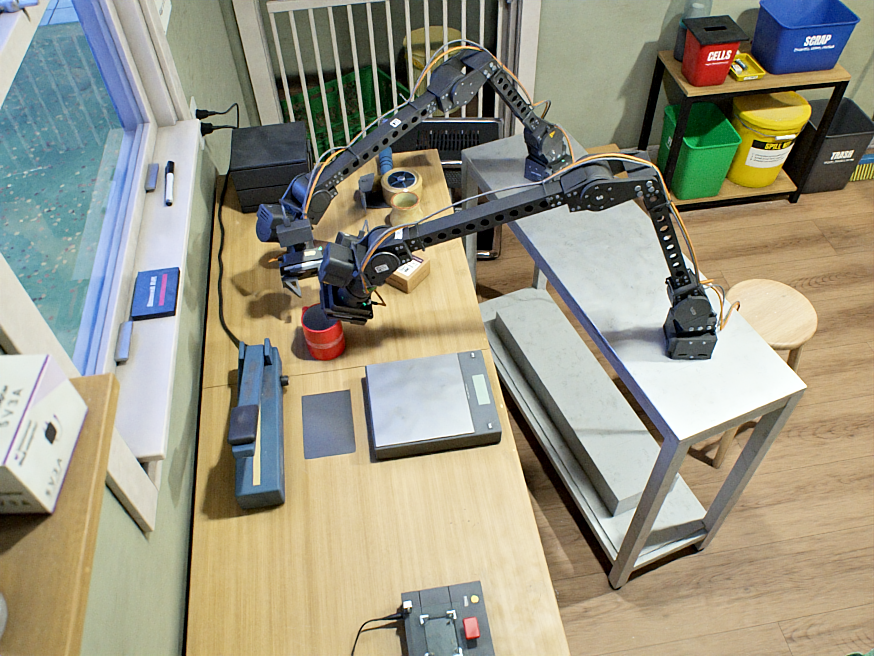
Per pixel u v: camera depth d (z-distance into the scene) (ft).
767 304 6.698
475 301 5.267
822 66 8.826
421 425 4.412
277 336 5.111
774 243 9.801
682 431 4.765
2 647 1.466
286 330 5.145
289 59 12.392
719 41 8.173
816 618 6.547
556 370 7.490
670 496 6.876
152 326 4.022
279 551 4.066
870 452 7.651
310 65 12.535
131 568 3.301
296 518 4.196
